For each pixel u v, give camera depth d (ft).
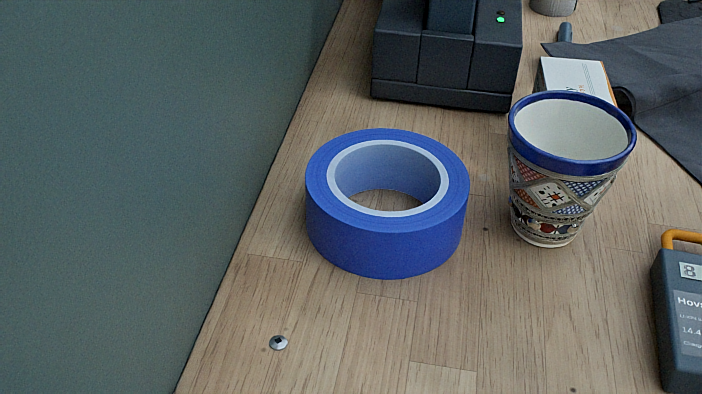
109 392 1.048
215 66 1.325
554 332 1.469
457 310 1.508
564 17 2.617
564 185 1.473
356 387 1.352
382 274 1.559
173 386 1.335
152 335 1.191
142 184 1.066
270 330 1.452
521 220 1.645
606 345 1.447
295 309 1.497
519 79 2.259
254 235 1.667
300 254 1.623
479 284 1.568
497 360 1.410
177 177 1.208
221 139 1.423
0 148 0.706
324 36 2.399
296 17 1.940
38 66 0.752
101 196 0.938
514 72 1.980
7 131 0.714
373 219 1.504
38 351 0.831
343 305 1.509
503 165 1.906
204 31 1.241
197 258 1.374
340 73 2.253
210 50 1.285
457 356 1.415
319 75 2.240
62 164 0.829
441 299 1.531
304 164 1.883
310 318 1.479
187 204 1.276
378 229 1.481
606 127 1.593
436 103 2.092
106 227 0.966
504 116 2.091
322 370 1.380
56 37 0.779
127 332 1.085
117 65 0.932
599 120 1.605
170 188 1.183
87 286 0.933
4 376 0.767
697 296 1.448
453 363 1.402
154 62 1.048
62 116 0.814
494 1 2.135
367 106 2.110
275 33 1.736
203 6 1.219
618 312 1.516
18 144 0.736
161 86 1.087
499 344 1.441
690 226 1.738
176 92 1.151
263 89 1.696
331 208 1.528
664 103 2.040
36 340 0.823
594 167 1.425
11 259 0.751
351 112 2.082
